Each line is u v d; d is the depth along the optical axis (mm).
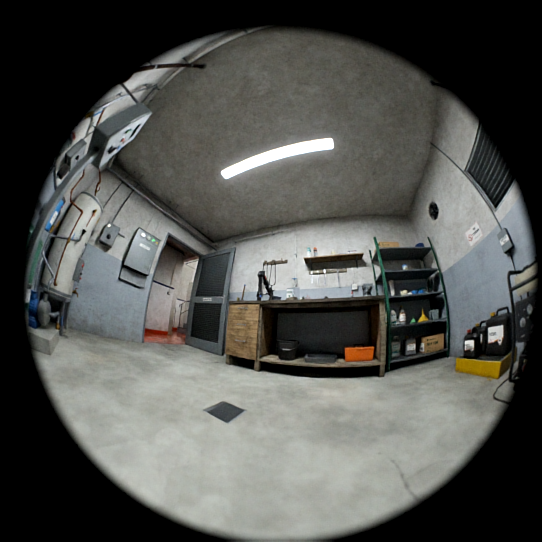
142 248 1602
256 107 771
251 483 154
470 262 647
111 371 450
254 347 1665
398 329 1623
